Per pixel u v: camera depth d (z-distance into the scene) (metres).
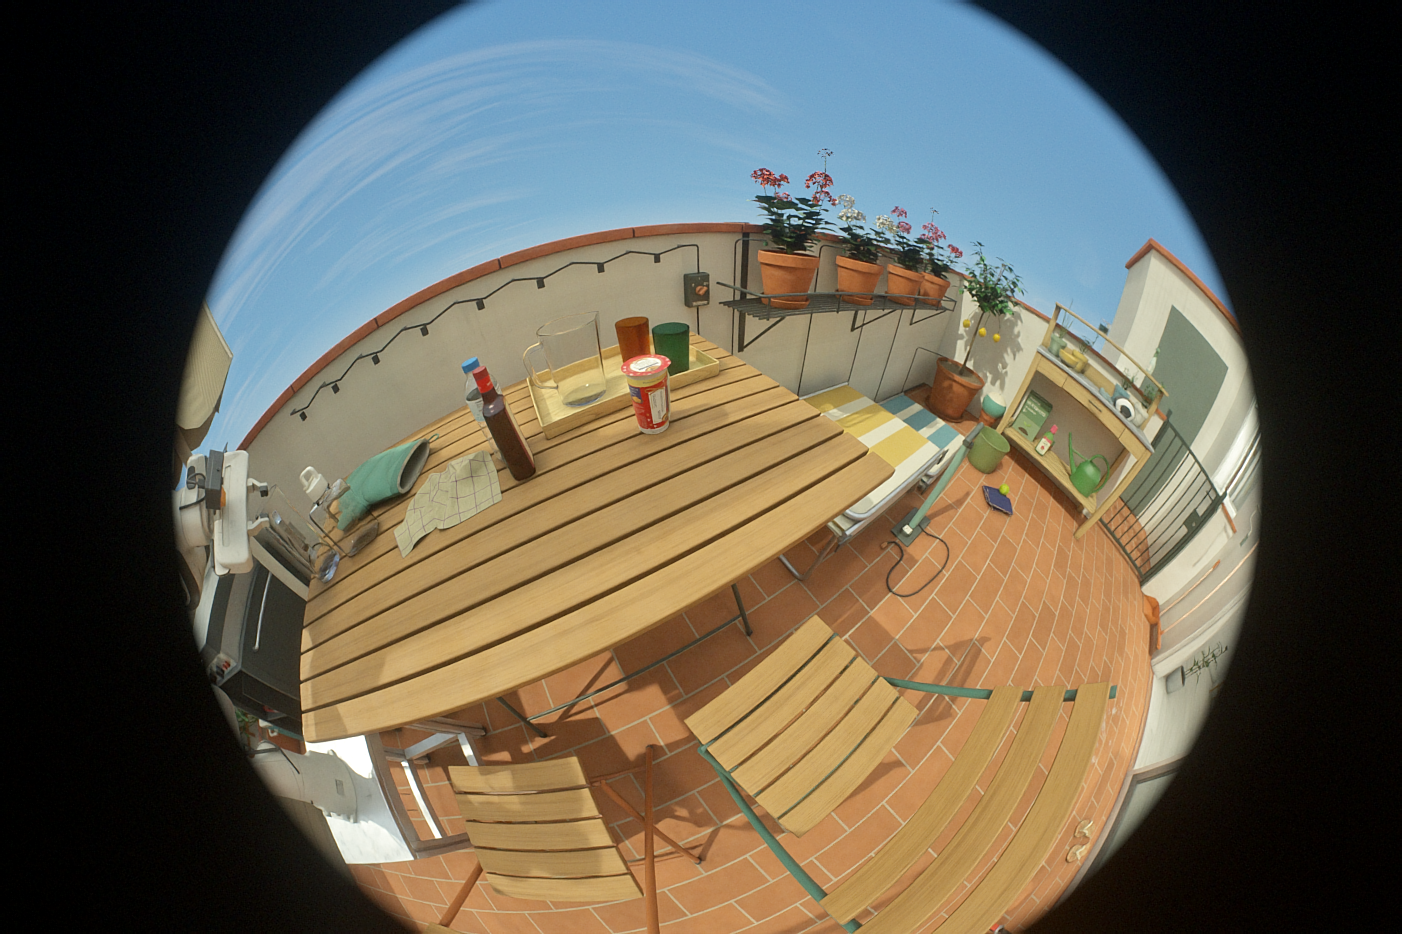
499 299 0.516
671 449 0.448
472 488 0.385
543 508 0.369
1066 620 0.767
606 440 0.464
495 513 0.360
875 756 0.344
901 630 0.915
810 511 0.371
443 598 0.266
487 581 0.291
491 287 0.485
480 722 0.634
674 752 0.673
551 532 0.354
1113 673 0.439
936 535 1.192
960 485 1.409
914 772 0.551
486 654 0.232
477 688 0.205
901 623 0.933
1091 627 0.682
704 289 0.744
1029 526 1.186
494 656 0.233
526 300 0.558
